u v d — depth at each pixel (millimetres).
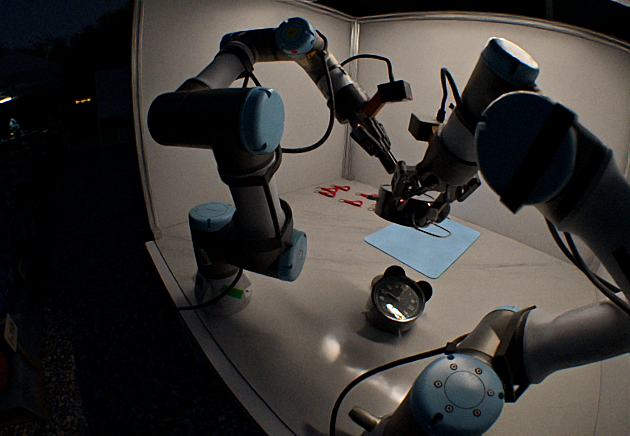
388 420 231
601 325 120
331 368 398
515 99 103
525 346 183
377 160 1190
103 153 4780
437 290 580
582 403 206
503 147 116
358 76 1143
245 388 355
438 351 251
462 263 679
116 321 1151
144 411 739
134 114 609
